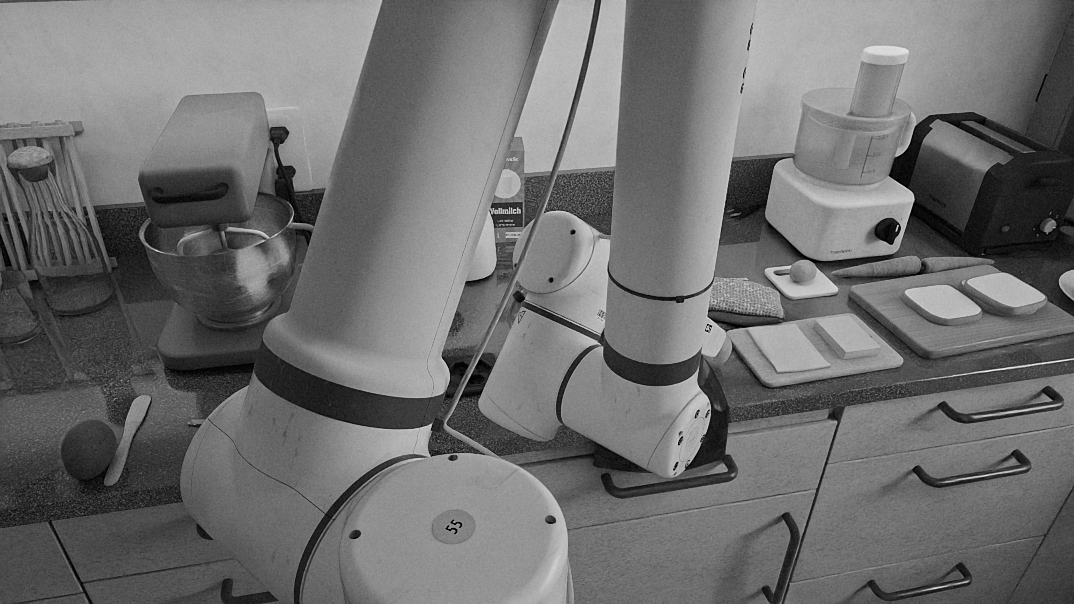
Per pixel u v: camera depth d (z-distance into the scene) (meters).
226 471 0.594
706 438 1.047
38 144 1.240
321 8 1.245
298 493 0.558
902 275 1.353
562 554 0.495
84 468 0.890
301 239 1.375
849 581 1.392
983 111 1.633
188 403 1.040
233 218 0.998
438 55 0.530
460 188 0.559
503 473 0.549
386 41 0.544
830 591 1.397
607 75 1.410
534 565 0.481
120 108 1.263
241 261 1.033
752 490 1.185
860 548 1.340
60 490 0.903
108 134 1.281
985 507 1.353
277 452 0.564
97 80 1.232
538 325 0.834
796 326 1.186
